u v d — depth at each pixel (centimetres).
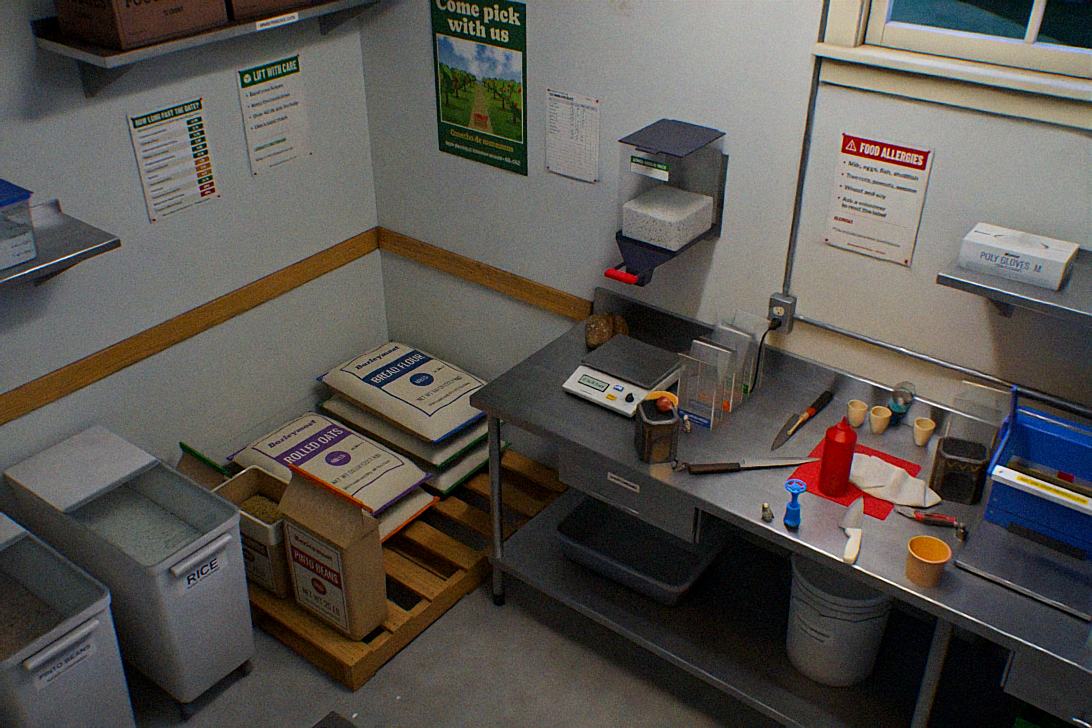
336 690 350.6
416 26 377.3
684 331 357.7
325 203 410.1
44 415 344.5
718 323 350.5
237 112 364.7
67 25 300.7
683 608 349.5
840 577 309.5
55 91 313.0
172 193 354.1
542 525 384.6
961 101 272.2
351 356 450.3
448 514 406.8
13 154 309.3
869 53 278.9
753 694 319.7
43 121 313.0
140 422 375.0
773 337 339.5
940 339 304.8
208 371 391.5
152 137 341.7
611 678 354.5
